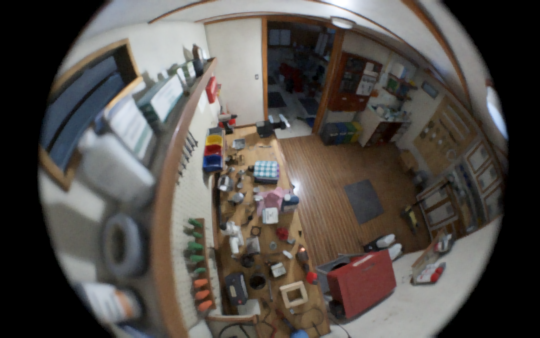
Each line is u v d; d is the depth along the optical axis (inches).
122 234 5.80
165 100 11.78
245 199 38.80
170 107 13.00
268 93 143.68
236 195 36.03
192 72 19.55
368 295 21.29
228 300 22.61
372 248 54.49
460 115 29.27
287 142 100.08
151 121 11.01
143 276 4.83
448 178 41.97
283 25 137.62
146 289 4.28
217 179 41.26
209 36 37.99
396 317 9.35
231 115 47.68
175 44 17.47
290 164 89.08
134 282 4.23
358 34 42.14
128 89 8.51
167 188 8.72
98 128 4.34
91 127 4.32
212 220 32.25
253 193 39.93
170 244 7.17
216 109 58.10
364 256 34.57
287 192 40.16
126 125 6.86
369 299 20.41
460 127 31.89
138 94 10.87
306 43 165.51
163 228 7.03
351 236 62.60
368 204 72.66
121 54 5.89
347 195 76.55
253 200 38.70
